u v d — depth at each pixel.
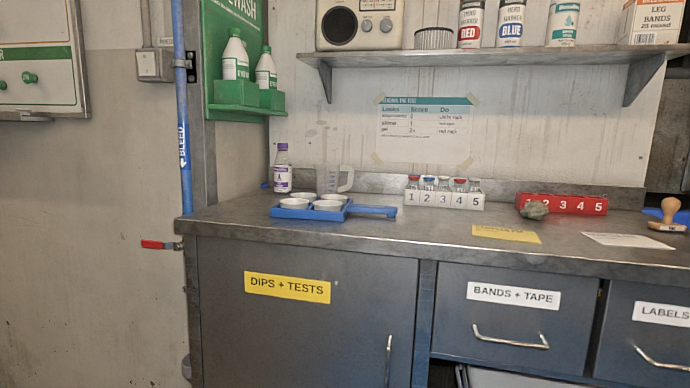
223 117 0.964
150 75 0.849
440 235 0.687
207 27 0.868
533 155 1.046
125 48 0.910
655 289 0.588
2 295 1.183
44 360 1.190
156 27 0.879
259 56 1.145
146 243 0.883
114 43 0.915
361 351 0.737
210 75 0.893
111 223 1.021
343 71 1.133
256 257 0.757
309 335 0.760
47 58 0.958
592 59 0.906
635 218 0.887
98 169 0.998
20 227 1.108
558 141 1.024
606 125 0.989
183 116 0.845
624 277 0.574
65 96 0.966
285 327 0.771
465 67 1.048
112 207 1.010
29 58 0.972
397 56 0.937
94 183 1.010
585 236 0.710
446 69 1.061
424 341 0.700
